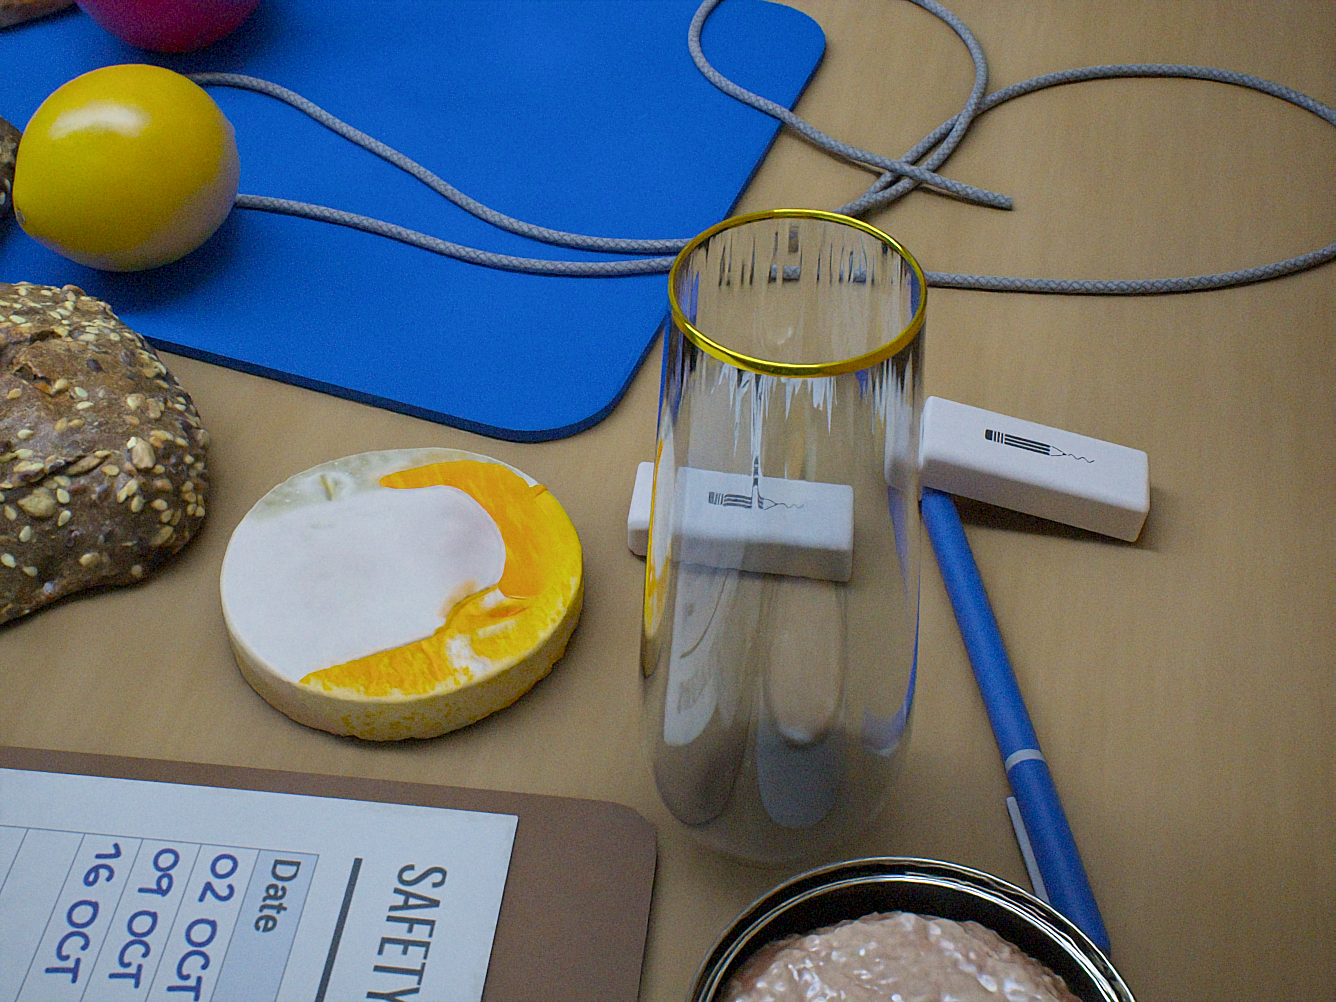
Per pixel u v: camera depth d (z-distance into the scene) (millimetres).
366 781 467
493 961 430
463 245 622
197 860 450
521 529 513
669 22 722
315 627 485
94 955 433
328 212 630
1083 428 561
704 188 643
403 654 480
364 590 495
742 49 707
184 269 614
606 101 683
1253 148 664
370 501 521
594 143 663
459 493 524
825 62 708
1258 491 541
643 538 519
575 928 436
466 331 589
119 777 469
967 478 523
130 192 575
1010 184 650
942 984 391
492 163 655
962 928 401
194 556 527
